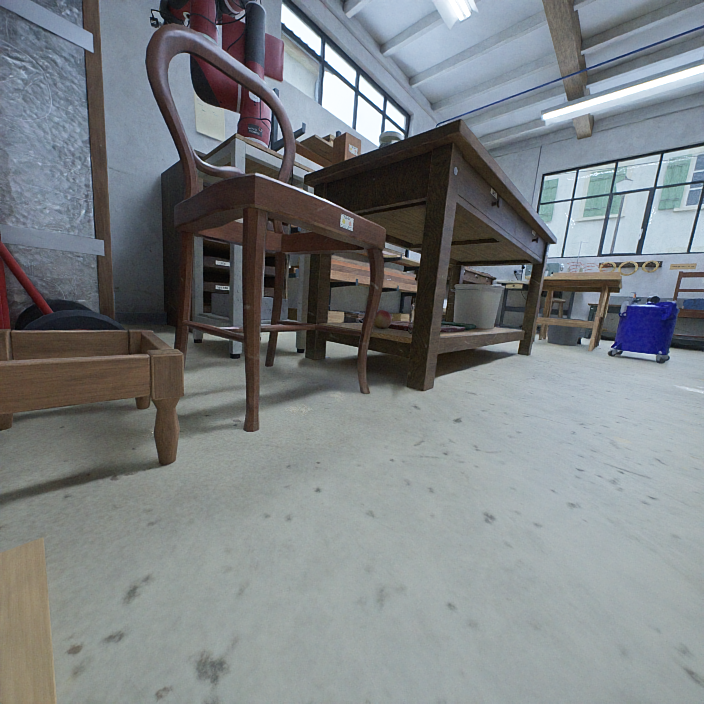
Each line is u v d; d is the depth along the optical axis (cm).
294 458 48.6
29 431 50.7
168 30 70.3
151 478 40.8
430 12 279.3
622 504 43.0
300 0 247.0
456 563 30.9
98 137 94.5
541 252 178.9
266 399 75.1
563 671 22.2
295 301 293.0
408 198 93.1
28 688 18.3
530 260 177.7
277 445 52.4
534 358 183.6
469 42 307.4
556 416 79.1
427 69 345.6
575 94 340.6
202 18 116.4
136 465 43.4
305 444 53.5
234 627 23.4
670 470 54.3
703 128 348.9
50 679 18.8
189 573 27.6
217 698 19.2
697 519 41.0
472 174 95.4
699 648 24.5
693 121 353.7
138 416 59.7
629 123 389.0
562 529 37.0
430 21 280.3
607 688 21.3
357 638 23.3
